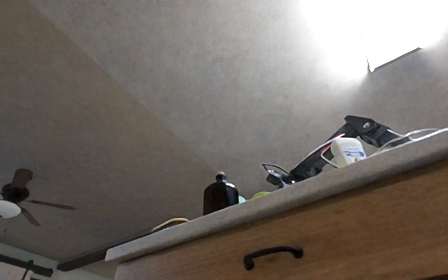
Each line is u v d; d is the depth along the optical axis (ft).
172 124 8.044
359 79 6.983
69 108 7.531
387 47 6.103
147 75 6.807
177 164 9.420
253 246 1.732
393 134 2.707
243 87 7.122
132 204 11.320
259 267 1.624
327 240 1.490
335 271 1.376
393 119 8.026
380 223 1.388
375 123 2.860
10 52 6.276
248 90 7.195
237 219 1.915
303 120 8.007
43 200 11.011
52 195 10.748
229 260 1.771
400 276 1.213
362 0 5.359
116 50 6.297
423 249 1.222
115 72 6.725
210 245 1.933
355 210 1.499
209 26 5.927
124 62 6.528
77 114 7.696
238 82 7.007
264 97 7.371
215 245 1.908
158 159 9.208
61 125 7.995
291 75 6.873
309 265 1.466
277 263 1.575
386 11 5.521
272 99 7.424
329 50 6.381
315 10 5.704
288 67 6.703
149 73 6.766
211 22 5.863
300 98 7.411
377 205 1.448
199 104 7.513
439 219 1.254
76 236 13.511
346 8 5.681
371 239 1.368
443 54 6.489
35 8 5.575
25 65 6.530
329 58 6.534
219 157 9.180
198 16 5.764
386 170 1.523
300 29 6.003
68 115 7.717
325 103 7.550
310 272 1.442
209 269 1.817
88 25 5.856
